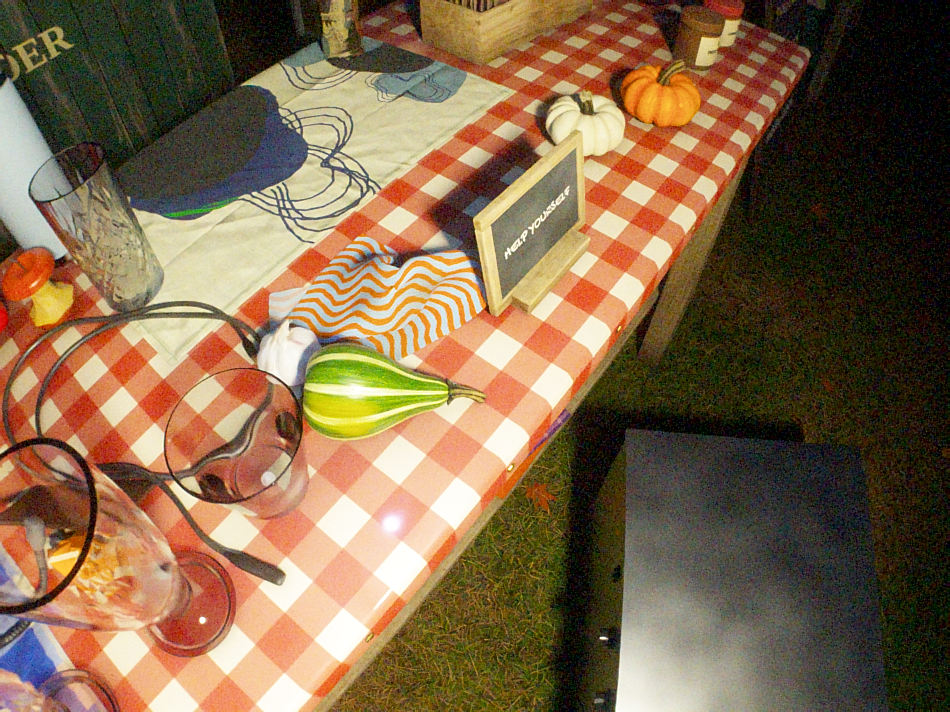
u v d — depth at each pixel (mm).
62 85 1545
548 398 455
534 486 1346
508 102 672
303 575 377
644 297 543
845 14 1866
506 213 438
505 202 427
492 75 707
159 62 1810
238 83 2315
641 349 1500
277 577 367
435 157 613
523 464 1098
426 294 481
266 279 519
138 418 440
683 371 1517
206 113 672
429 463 424
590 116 585
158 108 1921
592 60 735
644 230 555
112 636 342
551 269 505
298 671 340
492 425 442
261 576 367
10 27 1320
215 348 478
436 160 610
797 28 1579
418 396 416
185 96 1992
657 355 1474
